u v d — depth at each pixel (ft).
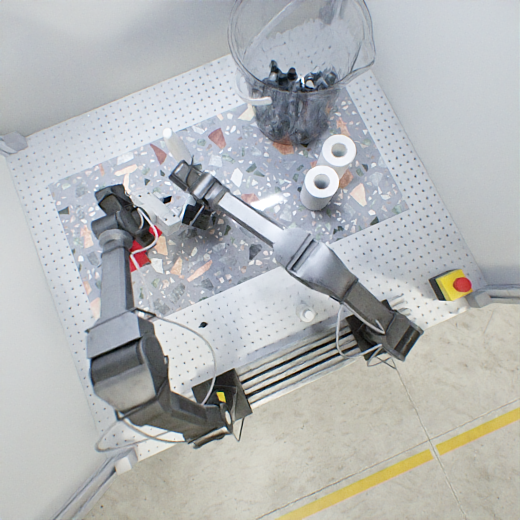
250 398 2.207
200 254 2.450
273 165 2.545
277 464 4.684
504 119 1.704
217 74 2.677
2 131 2.472
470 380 4.812
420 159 2.535
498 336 4.898
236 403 2.185
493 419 4.727
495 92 1.688
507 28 1.496
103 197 1.624
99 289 2.423
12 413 1.716
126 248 1.503
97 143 2.604
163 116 2.629
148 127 2.617
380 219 2.469
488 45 1.618
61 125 2.631
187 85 2.666
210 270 2.431
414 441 4.701
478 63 1.712
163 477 4.682
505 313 4.946
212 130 2.596
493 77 1.664
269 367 2.234
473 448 4.676
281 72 2.394
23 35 1.884
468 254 2.427
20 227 2.412
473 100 1.838
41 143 2.611
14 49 1.937
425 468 4.647
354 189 2.507
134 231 1.676
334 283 1.504
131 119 2.630
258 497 4.625
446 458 4.662
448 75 1.932
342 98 2.620
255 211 1.656
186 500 4.633
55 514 1.684
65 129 2.626
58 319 2.385
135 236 2.059
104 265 1.411
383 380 4.831
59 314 2.408
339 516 4.573
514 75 1.557
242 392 2.194
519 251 1.979
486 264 2.315
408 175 2.525
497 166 1.871
